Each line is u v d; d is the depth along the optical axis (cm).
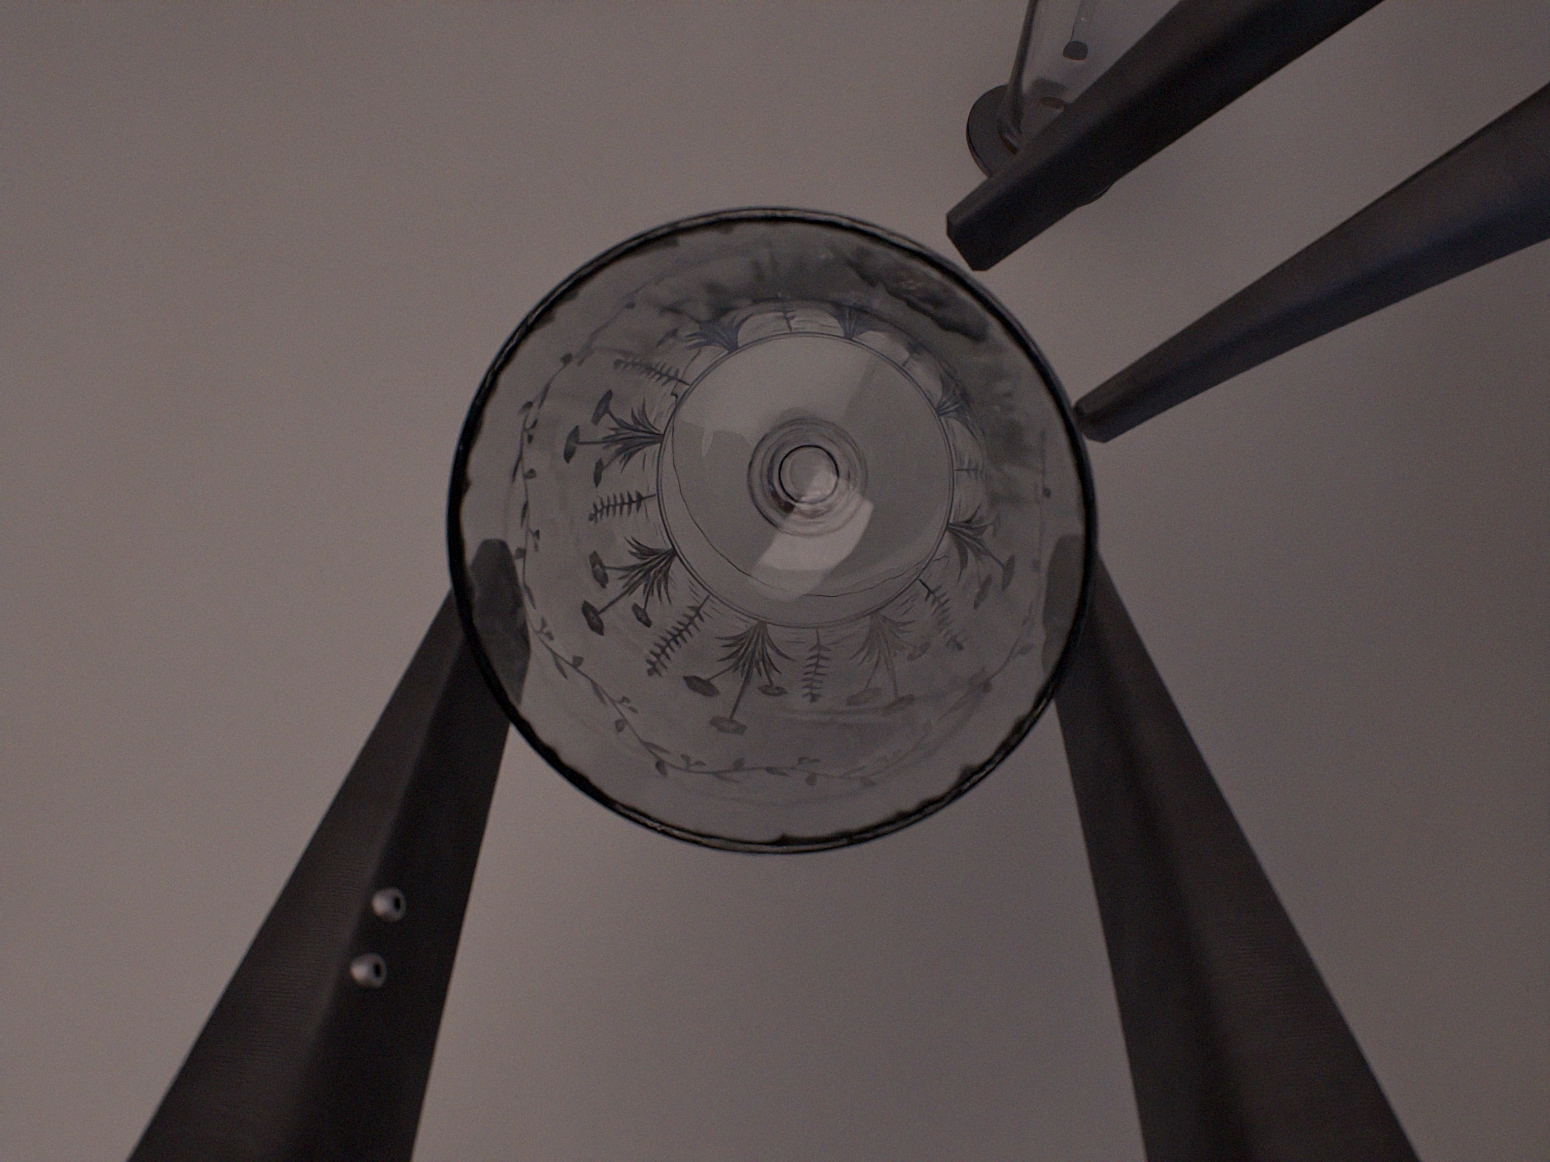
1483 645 42.4
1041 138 14.5
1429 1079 36.1
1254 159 49.7
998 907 36.6
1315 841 38.7
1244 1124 7.4
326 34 45.7
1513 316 48.8
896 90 48.1
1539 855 39.6
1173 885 9.1
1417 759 40.3
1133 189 47.9
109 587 36.4
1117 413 14.4
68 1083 30.9
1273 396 45.0
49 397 38.5
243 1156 7.1
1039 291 45.2
